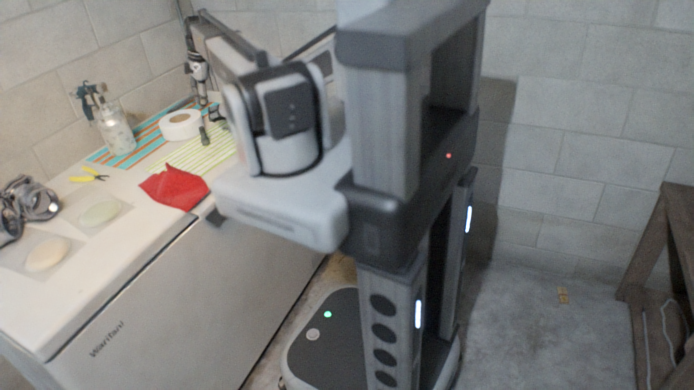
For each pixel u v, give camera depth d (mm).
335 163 773
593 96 1394
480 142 1679
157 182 1203
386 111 579
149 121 1614
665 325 1487
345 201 686
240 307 1449
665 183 1414
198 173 1250
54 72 1335
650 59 1247
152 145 1436
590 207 1639
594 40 1291
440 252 1155
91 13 1414
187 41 1122
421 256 793
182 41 1857
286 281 1740
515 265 1974
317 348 1402
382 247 701
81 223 1089
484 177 1765
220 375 1402
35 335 782
